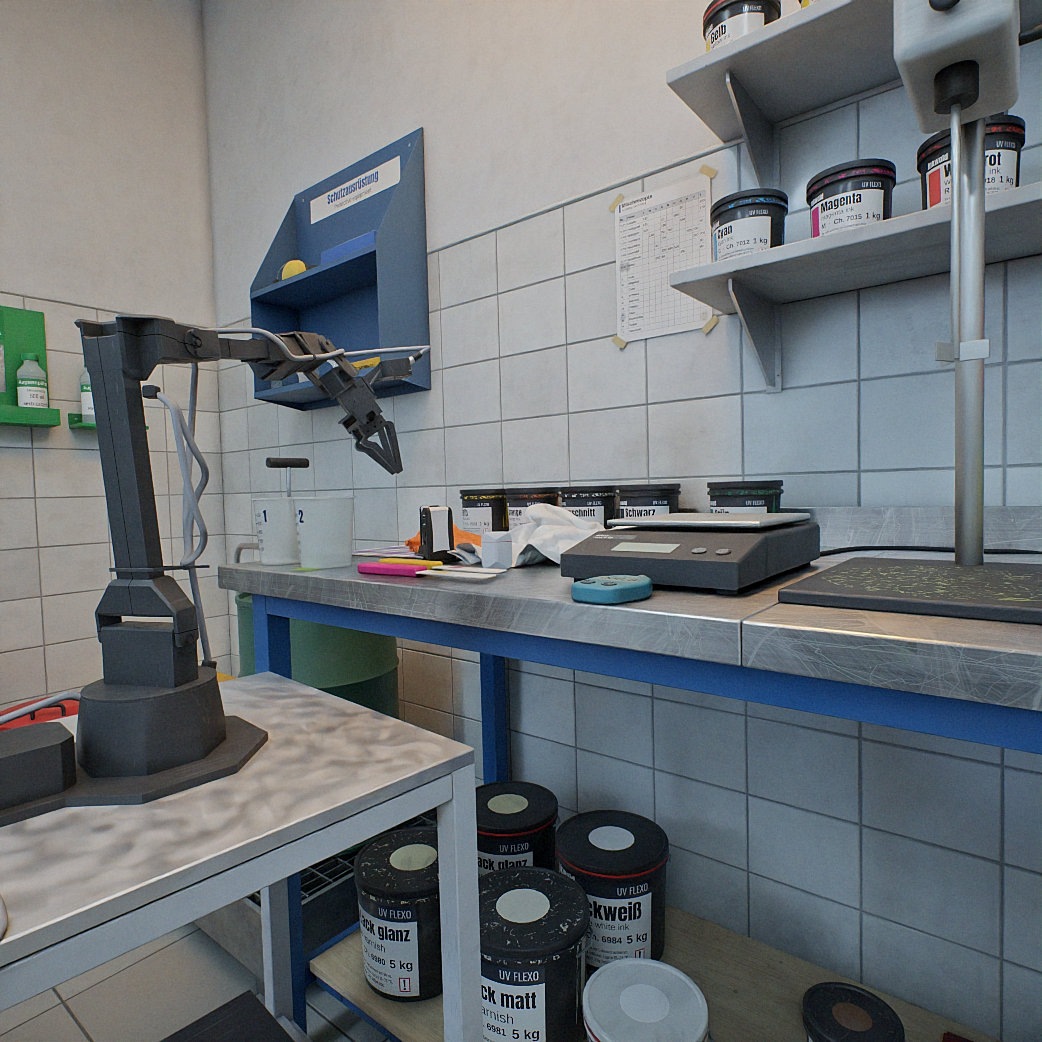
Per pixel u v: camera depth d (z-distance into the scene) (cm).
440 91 168.8
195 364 76.9
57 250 207.8
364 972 113.2
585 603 65.0
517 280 156.1
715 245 109.2
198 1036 84.4
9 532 198.5
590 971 113.6
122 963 143.4
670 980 90.4
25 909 43.4
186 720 64.3
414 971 107.3
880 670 48.5
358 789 59.7
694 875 135.2
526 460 157.2
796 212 116.4
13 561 199.3
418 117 174.3
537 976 92.3
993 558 92.0
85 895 44.8
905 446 107.5
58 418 199.8
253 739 70.3
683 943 119.9
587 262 143.7
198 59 241.8
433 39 169.4
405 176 168.5
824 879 119.0
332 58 195.6
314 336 95.3
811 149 114.1
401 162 178.2
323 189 200.5
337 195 196.3
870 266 99.0
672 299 131.4
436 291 173.2
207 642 72.7
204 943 149.2
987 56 59.9
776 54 98.3
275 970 99.3
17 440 199.9
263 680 96.0
